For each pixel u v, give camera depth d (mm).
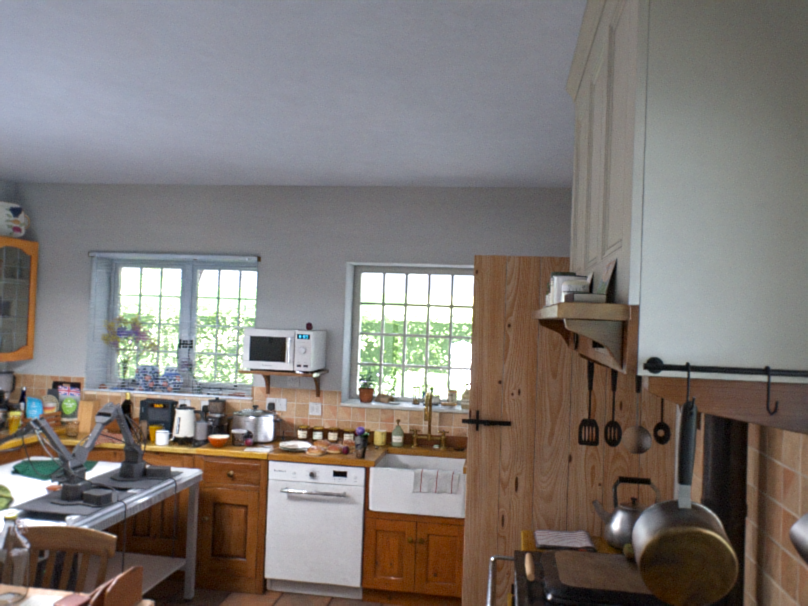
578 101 2390
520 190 4506
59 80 2704
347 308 4743
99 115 3175
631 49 1319
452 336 4804
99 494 3071
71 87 2784
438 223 4583
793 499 1604
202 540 4173
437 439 4462
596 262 1756
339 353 4665
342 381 4671
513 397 2770
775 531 1703
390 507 3982
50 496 3202
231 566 4141
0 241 4580
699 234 1238
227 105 2944
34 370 5008
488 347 2790
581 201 2267
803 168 1214
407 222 4616
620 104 1502
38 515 3059
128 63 2483
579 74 2292
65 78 2677
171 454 4355
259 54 2340
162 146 3736
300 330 4379
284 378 4720
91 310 4973
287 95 2774
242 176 4482
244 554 4140
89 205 4972
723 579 1135
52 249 5009
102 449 4427
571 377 2739
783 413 1209
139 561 3961
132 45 2309
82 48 2356
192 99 2879
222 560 4151
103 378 5150
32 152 4022
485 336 2792
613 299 1434
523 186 4473
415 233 4606
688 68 1247
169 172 4448
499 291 2788
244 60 2403
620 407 2706
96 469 3947
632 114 1281
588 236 2008
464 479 3921
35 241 5032
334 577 4041
